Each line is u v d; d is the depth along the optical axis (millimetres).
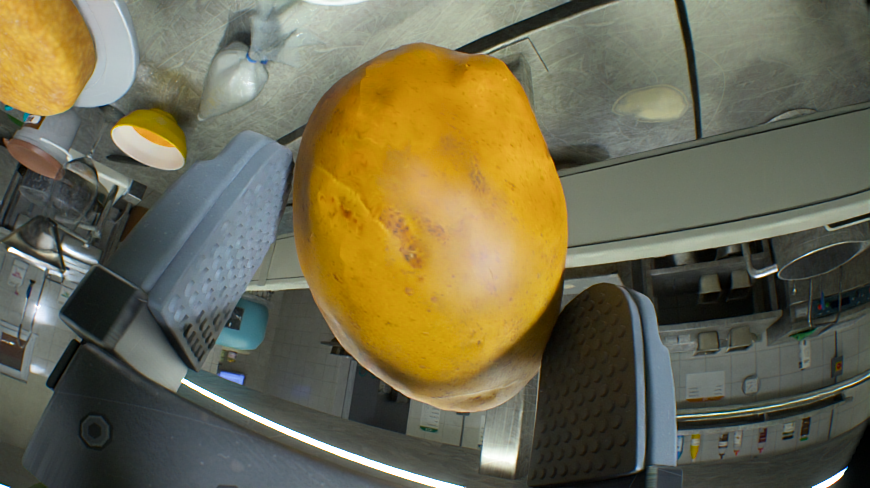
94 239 3822
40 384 2974
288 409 451
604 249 248
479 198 77
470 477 222
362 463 233
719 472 165
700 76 340
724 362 1932
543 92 431
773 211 170
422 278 77
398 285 78
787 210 162
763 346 1758
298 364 4868
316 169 80
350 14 374
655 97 391
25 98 287
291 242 525
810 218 149
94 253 3355
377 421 5385
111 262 53
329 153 79
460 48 422
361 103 78
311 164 82
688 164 224
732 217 191
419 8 355
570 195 282
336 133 79
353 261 79
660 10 288
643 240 230
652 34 316
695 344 1899
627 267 2034
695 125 415
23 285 3071
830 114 144
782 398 161
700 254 2292
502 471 225
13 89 272
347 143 77
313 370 4634
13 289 2968
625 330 75
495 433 241
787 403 155
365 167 76
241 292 92
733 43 284
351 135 77
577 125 472
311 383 4561
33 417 2786
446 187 76
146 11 381
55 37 229
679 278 2007
